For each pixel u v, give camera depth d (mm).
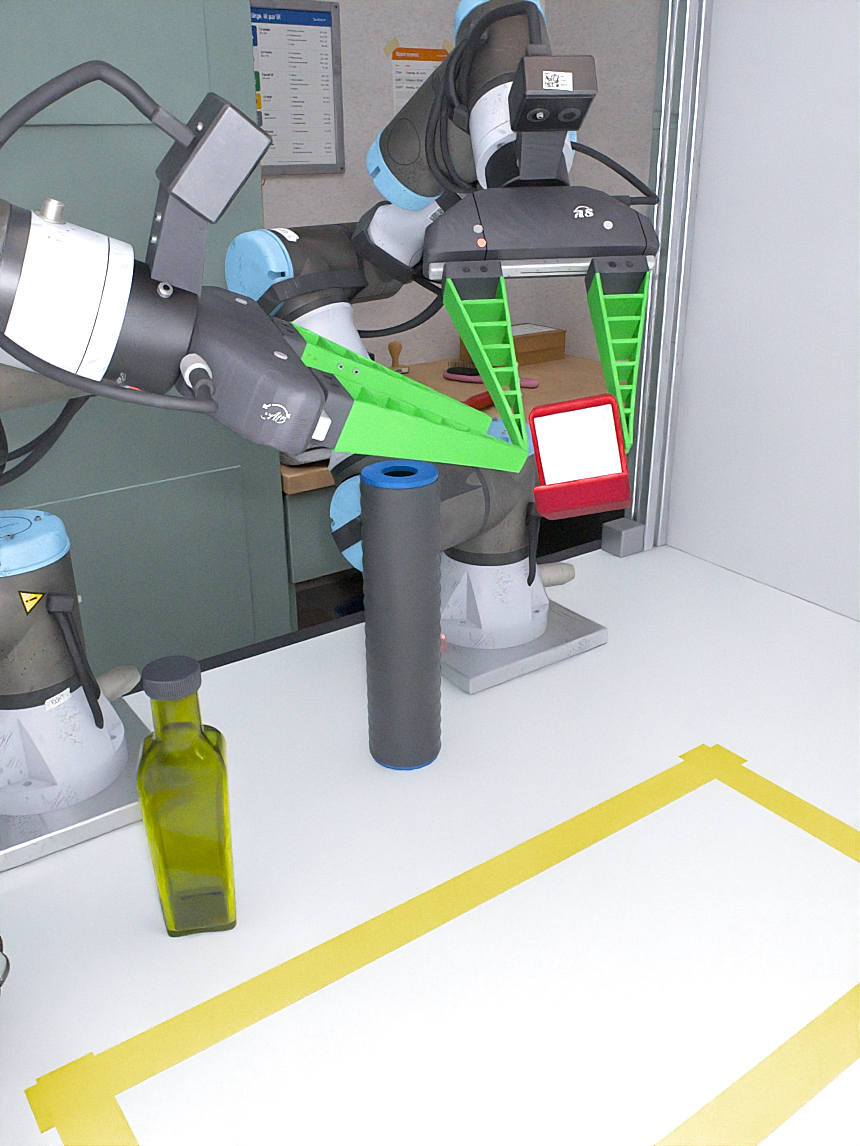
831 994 595
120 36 1244
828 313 1004
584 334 2429
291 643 1030
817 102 957
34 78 1204
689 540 1233
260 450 1559
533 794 784
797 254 1016
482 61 637
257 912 664
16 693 714
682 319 1149
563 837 735
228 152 385
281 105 1993
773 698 916
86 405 1378
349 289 911
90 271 386
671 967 617
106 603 1488
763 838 731
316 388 398
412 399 517
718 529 1191
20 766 733
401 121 708
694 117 1060
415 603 755
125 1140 508
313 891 683
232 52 1335
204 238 405
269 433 396
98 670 1516
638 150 2155
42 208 388
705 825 746
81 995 598
